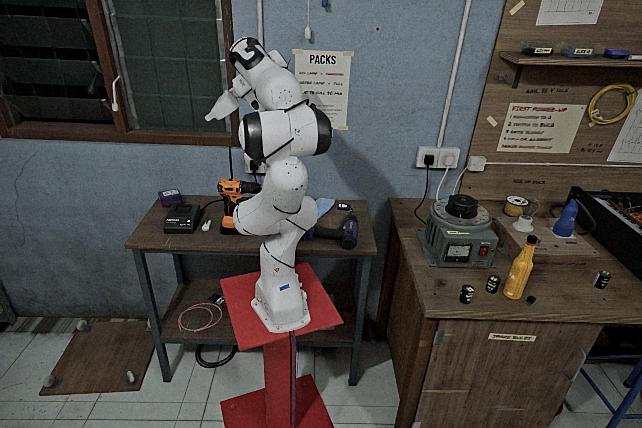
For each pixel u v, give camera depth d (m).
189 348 2.143
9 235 2.022
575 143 1.759
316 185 1.881
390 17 1.522
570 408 1.925
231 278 1.466
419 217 1.743
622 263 1.490
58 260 2.101
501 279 1.395
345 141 1.771
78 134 1.779
